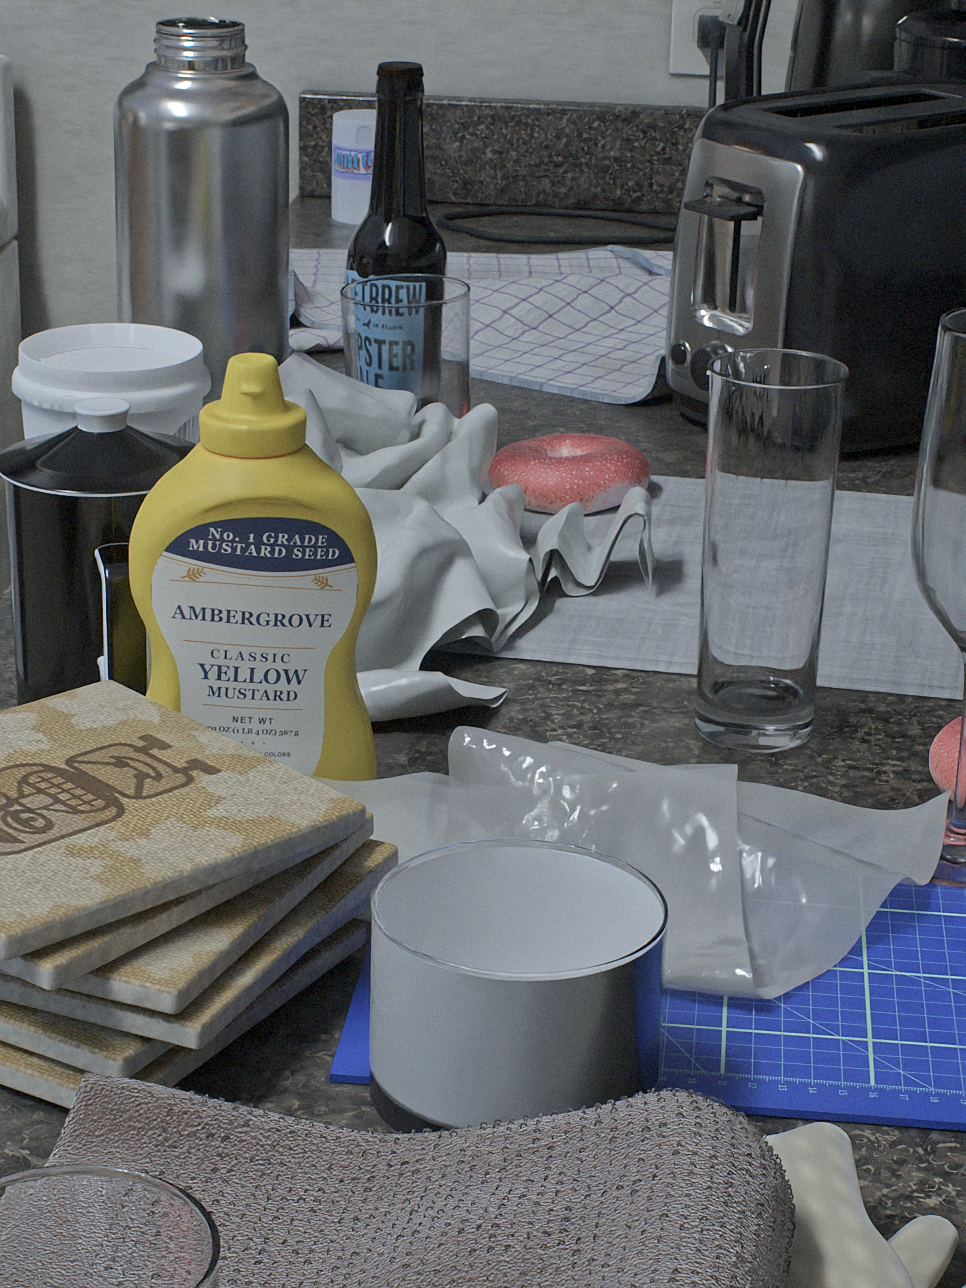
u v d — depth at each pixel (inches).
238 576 40.03
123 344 49.67
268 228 51.12
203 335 51.20
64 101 85.82
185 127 49.74
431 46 84.17
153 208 50.48
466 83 84.49
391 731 46.07
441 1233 28.59
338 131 81.44
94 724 38.59
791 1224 29.65
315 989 37.58
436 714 46.82
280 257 51.69
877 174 58.78
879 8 75.88
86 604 43.76
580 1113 30.34
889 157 58.87
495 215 83.84
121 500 43.15
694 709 47.36
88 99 85.73
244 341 51.51
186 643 40.41
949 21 71.21
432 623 48.36
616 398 64.75
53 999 34.41
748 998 37.39
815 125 60.51
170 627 40.34
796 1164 31.43
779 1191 29.06
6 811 35.81
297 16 84.19
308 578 40.28
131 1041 34.17
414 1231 28.88
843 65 76.70
